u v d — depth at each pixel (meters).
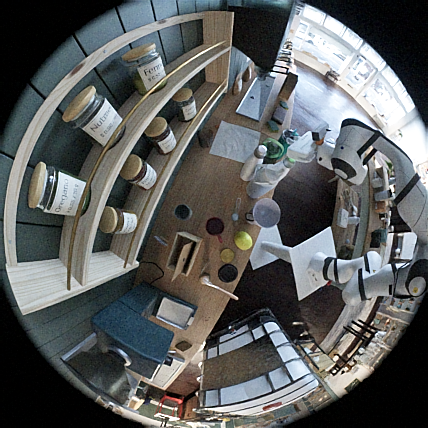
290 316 1.390
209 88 0.435
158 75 0.163
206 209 0.673
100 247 0.310
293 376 0.326
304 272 0.603
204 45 0.241
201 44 0.243
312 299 1.417
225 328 1.296
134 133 0.185
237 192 0.684
